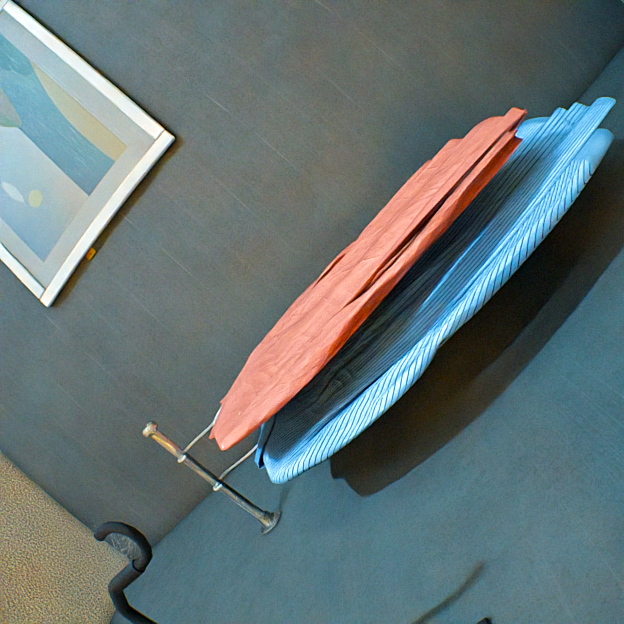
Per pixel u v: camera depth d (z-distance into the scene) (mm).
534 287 733
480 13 1120
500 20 1122
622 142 772
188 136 1199
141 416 1350
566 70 1145
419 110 1181
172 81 1169
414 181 909
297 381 606
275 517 884
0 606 938
